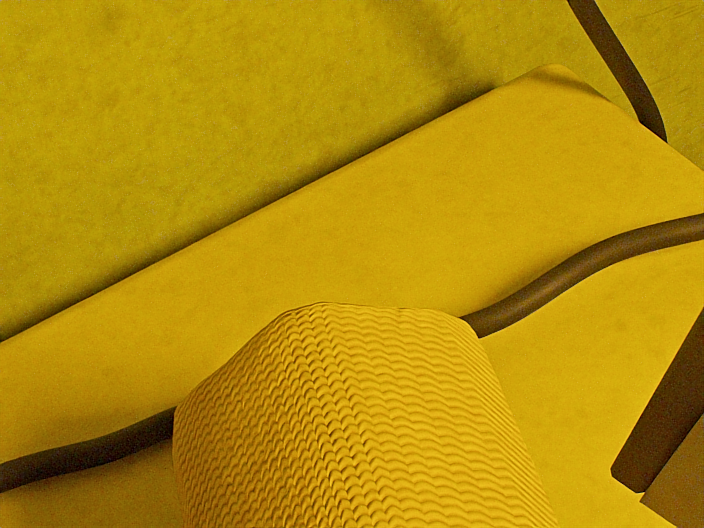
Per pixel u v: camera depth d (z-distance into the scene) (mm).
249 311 391
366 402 288
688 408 63
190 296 397
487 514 275
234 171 436
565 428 355
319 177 455
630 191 406
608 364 367
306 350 298
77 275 426
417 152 426
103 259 428
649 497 77
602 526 336
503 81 475
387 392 291
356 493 273
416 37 446
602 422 355
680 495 73
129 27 392
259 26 414
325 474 278
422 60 452
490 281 389
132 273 436
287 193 451
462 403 295
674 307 377
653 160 413
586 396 361
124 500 355
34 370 386
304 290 394
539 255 394
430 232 404
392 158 425
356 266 398
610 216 400
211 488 295
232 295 396
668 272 385
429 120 467
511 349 373
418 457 280
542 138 424
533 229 400
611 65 416
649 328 373
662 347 368
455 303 385
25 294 419
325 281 396
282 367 298
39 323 398
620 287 383
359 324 304
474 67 465
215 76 415
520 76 445
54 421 374
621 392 360
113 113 404
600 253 373
